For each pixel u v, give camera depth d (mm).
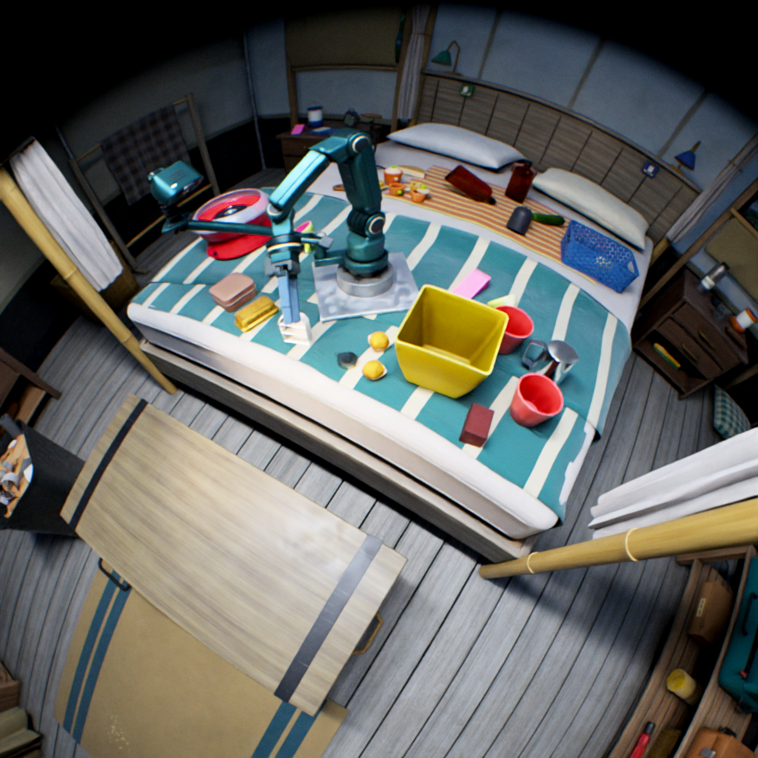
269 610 760
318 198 721
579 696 1289
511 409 712
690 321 998
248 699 1156
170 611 733
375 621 1229
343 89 610
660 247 947
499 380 739
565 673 1289
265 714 1159
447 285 749
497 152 749
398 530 1259
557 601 1304
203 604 744
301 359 694
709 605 1128
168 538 744
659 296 1305
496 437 726
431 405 716
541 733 1263
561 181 752
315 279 700
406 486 914
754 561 901
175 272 673
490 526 943
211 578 750
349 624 777
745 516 256
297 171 295
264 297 659
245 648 748
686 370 1415
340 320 712
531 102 478
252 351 693
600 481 1364
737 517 268
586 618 1313
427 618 1248
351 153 297
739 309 960
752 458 263
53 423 1114
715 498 325
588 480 1357
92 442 1143
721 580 1253
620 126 424
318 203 729
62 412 1124
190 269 680
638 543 452
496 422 729
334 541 786
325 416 819
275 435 1236
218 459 769
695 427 1479
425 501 931
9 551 1044
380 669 1219
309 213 732
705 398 1521
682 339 1120
